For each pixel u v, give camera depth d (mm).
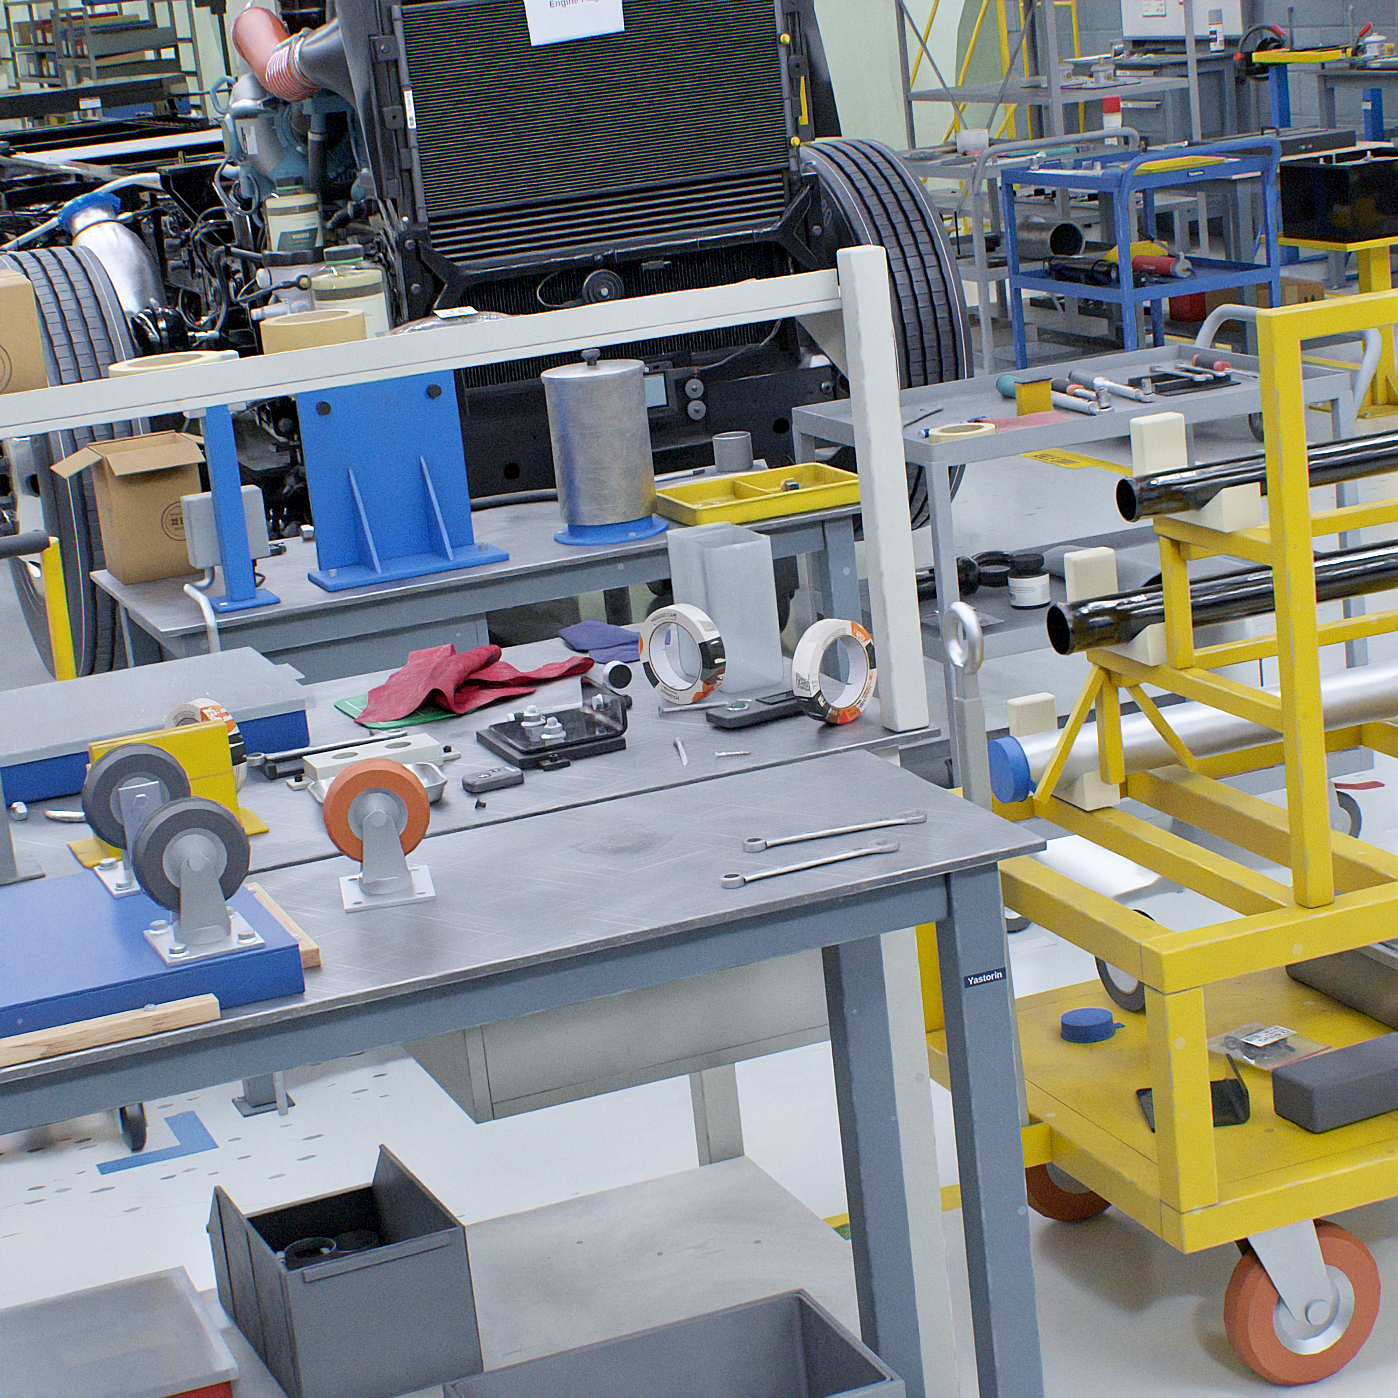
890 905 2922
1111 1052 4060
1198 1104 3526
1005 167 10414
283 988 2704
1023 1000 4282
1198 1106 3526
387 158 6600
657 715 3531
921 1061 3460
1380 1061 3770
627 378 5060
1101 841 4018
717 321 3224
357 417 5030
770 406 6906
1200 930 3531
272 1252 3493
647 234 6833
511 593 5032
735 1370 3312
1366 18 13947
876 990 3264
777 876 2892
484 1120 3342
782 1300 3317
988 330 10500
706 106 6785
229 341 12966
